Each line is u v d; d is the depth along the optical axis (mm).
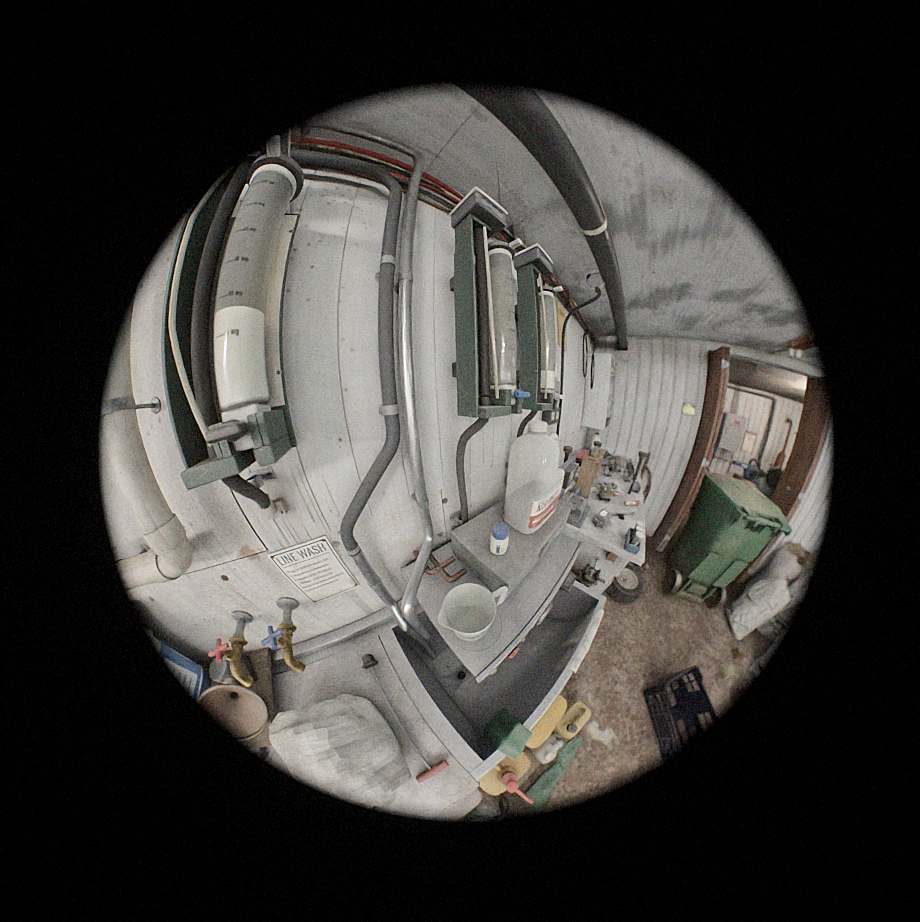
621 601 762
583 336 921
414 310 277
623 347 1059
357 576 329
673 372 793
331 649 236
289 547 210
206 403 56
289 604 194
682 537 786
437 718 123
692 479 721
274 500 185
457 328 283
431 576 378
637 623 563
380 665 237
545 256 283
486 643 217
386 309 202
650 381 990
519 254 298
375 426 300
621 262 323
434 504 447
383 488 340
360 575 334
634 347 1011
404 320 235
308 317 163
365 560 285
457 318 275
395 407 263
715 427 504
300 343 170
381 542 362
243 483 110
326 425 238
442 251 253
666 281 276
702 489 669
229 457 75
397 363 294
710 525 471
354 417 269
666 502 1023
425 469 401
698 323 370
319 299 162
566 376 875
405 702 153
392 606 349
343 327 208
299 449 213
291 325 149
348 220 113
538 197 171
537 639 490
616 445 1411
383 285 184
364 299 210
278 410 130
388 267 173
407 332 245
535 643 472
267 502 158
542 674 285
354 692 142
